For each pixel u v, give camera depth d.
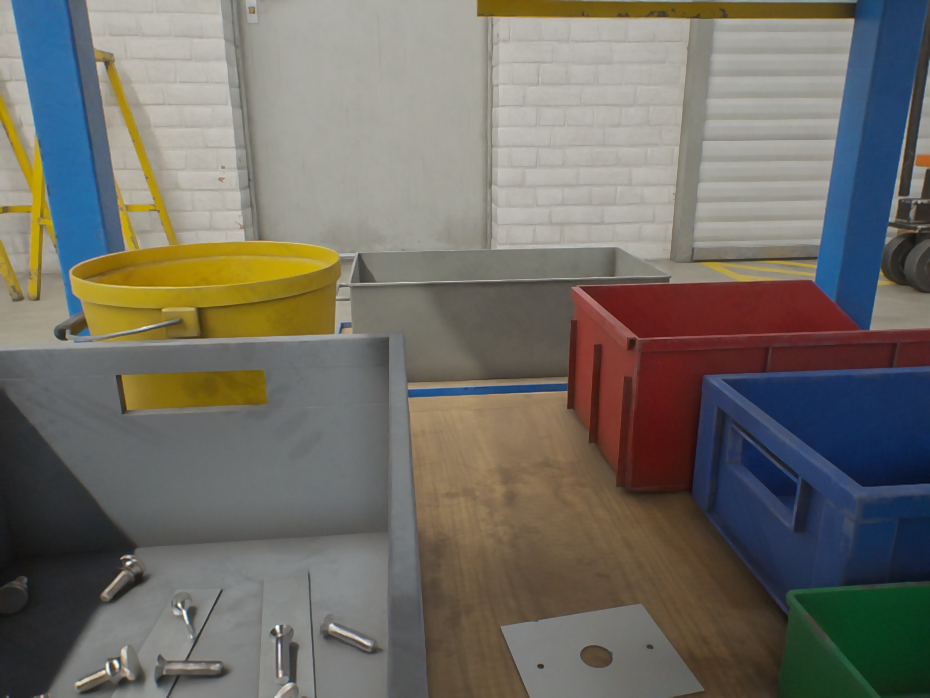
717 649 0.447
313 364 0.509
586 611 0.481
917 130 2.276
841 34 2.742
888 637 0.396
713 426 0.563
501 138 2.774
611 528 0.579
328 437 0.526
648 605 0.487
